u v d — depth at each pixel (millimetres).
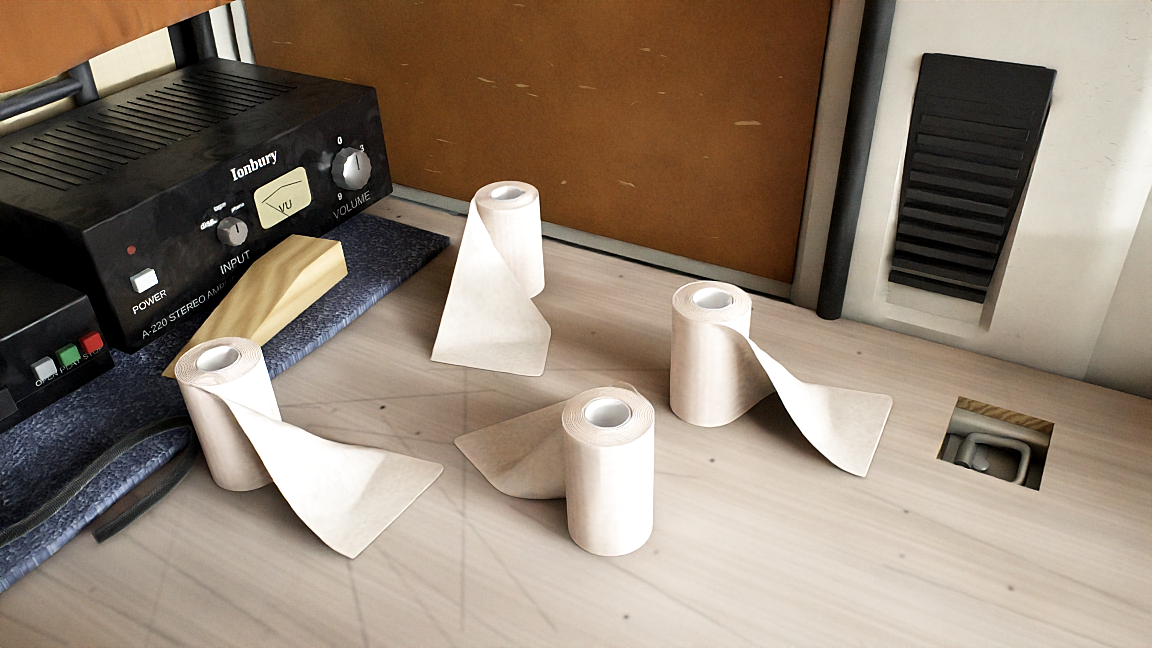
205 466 701
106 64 1043
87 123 919
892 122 739
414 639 564
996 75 681
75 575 616
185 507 665
